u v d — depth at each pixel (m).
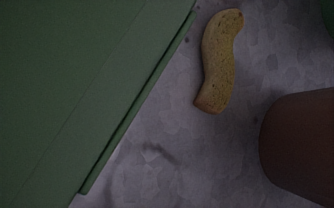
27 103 0.160
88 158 0.176
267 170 0.366
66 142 0.170
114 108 0.181
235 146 0.353
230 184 0.352
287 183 0.354
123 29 0.180
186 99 0.324
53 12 0.164
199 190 0.334
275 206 0.382
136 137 0.302
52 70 0.165
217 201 0.345
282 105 0.362
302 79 0.395
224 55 0.324
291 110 0.349
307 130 0.327
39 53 0.162
